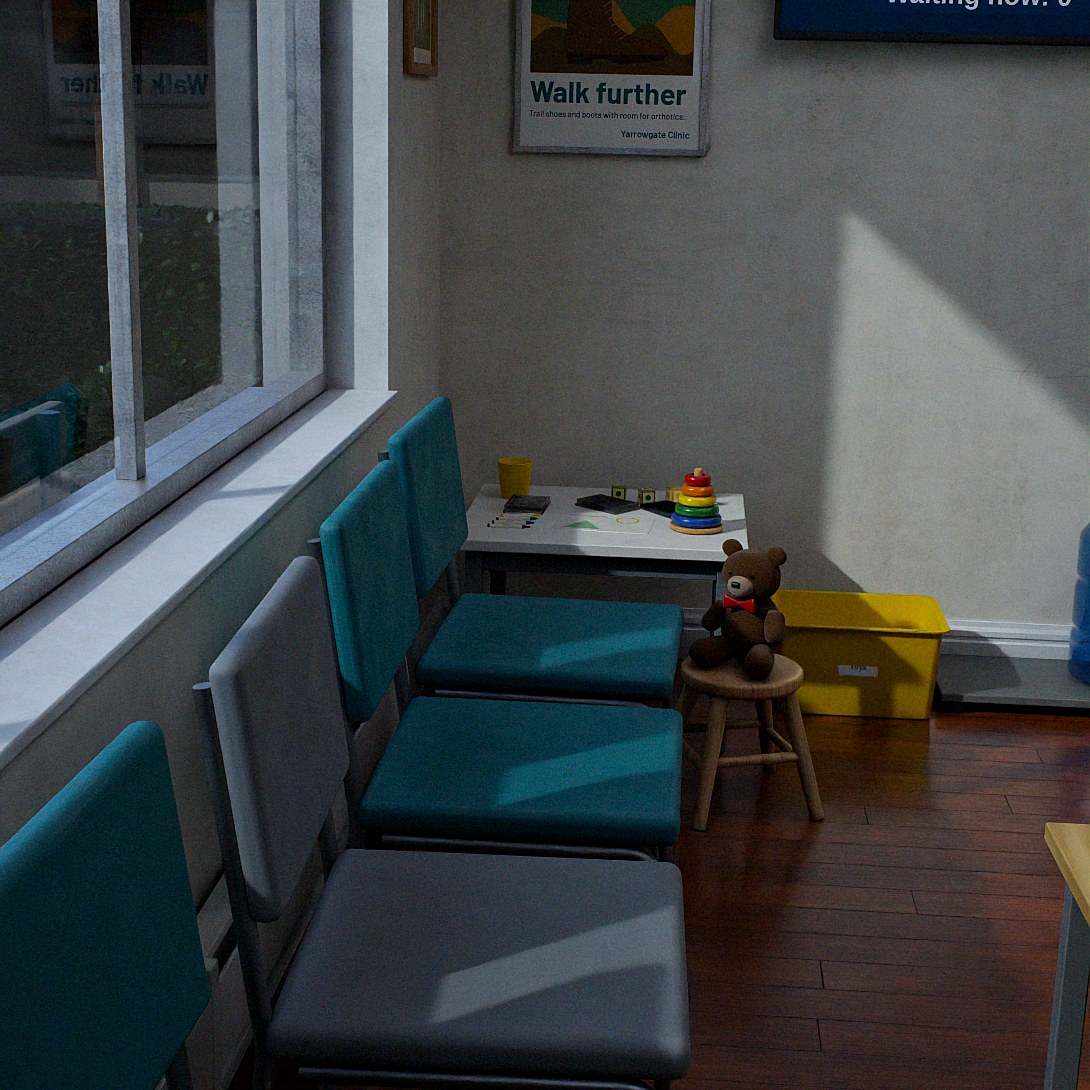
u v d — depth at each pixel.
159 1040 1.365
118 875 1.314
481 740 2.419
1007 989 2.684
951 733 3.799
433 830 2.198
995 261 3.991
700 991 2.658
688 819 3.305
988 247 3.985
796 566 4.208
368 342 3.457
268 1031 1.666
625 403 4.148
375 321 3.445
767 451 4.146
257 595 2.481
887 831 3.270
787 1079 2.420
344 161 3.374
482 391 4.172
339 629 2.153
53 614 1.915
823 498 4.162
